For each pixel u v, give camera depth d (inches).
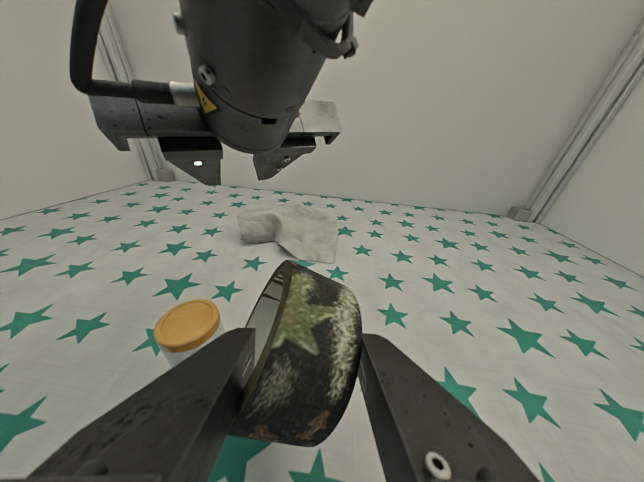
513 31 18.70
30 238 15.12
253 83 3.16
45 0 18.03
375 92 22.15
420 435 2.48
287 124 4.57
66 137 20.34
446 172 25.28
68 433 6.42
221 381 3.06
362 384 4.17
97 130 22.73
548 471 6.46
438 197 26.92
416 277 14.40
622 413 8.02
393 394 3.05
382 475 6.11
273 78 3.09
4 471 5.70
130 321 9.87
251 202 24.67
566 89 20.22
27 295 10.76
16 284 11.34
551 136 22.22
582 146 21.11
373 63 20.98
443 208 27.57
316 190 28.48
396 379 3.35
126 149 4.65
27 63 17.46
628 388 8.86
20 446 6.12
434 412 2.81
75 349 8.59
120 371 7.99
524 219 25.55
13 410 6.81
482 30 18.90
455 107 21.96
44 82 18.51
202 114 4.52
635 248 17.20
